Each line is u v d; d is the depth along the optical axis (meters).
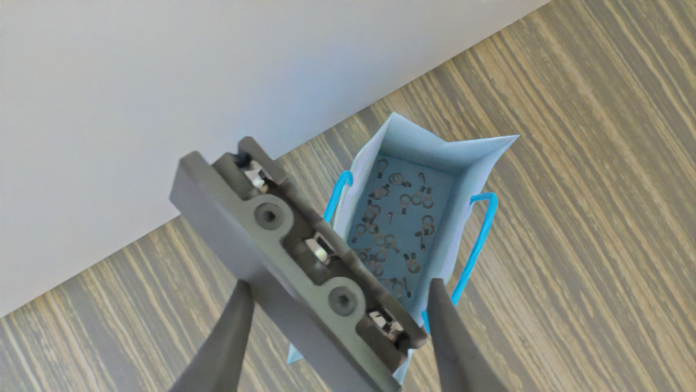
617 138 0.540
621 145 0.539
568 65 0.549
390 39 0.387
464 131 0.544
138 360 0.528
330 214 0.245
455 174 0.536
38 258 0.415
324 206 0.539
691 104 0.542
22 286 0.467
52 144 0.255
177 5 0.205
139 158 0.335
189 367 0.101
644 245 0.528
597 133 0.541
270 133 0.445
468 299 0.527
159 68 0.243
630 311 0.522
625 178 0.536
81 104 0.235
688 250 0.527
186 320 0.531
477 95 0.547
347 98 0.476
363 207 0.538
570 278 0.527
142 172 0.362
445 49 0.504
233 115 0.355
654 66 0.546
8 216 0.306
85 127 0.257
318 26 0.296
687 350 0.517
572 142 0.540
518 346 0.521
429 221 0.535
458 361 0.107
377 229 0.530
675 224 0.530
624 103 0.543
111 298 0.535
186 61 0.251
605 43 0.550
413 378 0.520
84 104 0.236
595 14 0.553
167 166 0.379
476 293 0.527
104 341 0.531
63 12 0.174
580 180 0.536
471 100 0.547
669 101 0.542
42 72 0.198
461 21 0.444
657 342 0.519
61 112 0.232
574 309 0.524
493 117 0.545
